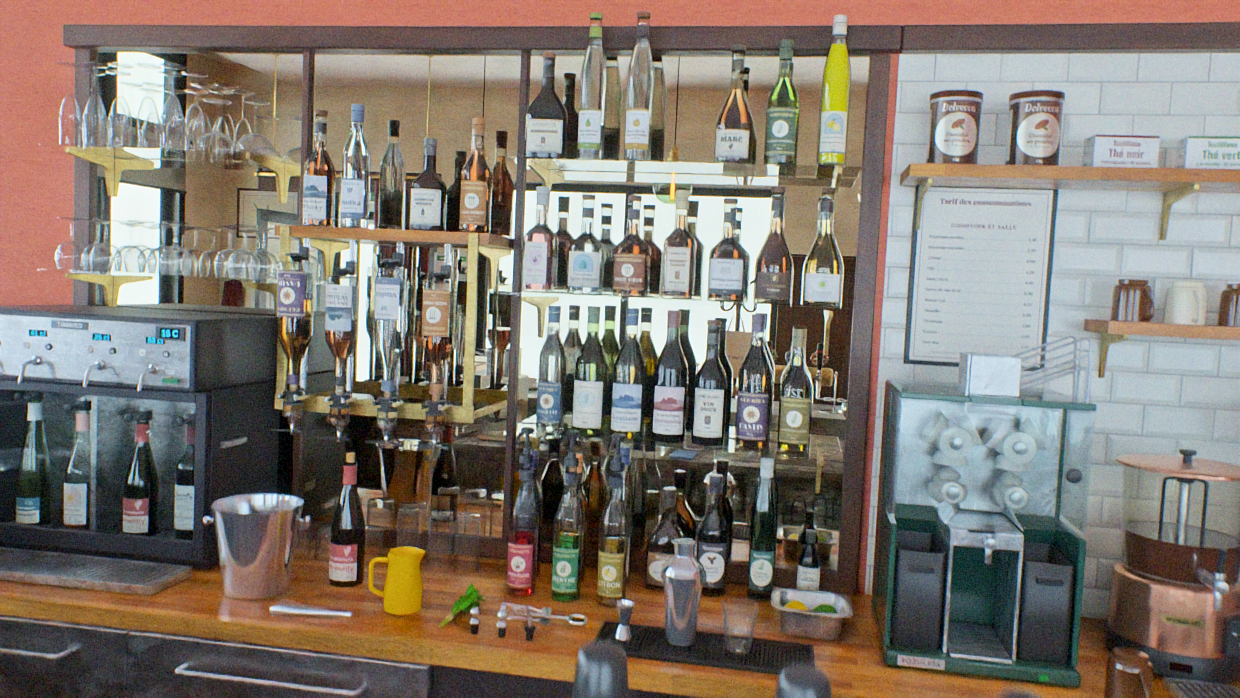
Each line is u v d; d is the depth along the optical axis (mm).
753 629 2079
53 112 2708
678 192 2258
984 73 2249
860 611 2233
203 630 1995
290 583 2242
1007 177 2055
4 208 2753
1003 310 2257
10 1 2713
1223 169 1979
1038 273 2239
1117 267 2219
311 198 2422
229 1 2594
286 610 2021
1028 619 1880
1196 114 2173
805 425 2218
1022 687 1840
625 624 1961
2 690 2076
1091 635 2152
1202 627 1874
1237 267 2175
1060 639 1871
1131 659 1770
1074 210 2229
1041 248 2234
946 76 2264
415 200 2357
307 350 2387
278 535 2119
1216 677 1877
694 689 1813
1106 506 2251
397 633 1959
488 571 2402
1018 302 2250
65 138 2706
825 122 2179
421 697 1902
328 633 1945
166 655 2000
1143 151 2064
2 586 2141
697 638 1984
